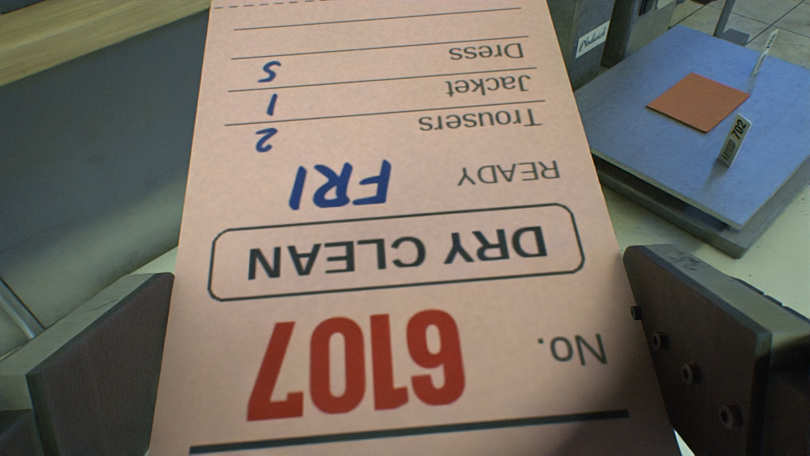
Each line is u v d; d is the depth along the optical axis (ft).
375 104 0.374
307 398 0.280
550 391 0.279
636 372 0.283
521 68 0.386
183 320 0.302
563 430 0.270
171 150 2.006
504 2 0.419
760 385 0.202
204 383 0.285
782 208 2.196
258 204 0.338
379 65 0.391
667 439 0.267
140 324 0.273
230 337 0.297
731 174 2.083
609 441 0.267
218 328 0.300
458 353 0.290
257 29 0.412
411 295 0.306
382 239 0.324
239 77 0.389
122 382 0.254
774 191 2.015
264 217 0.333
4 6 1.015
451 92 0.378
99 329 0.238
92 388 0.231
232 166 0.353
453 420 0.273
